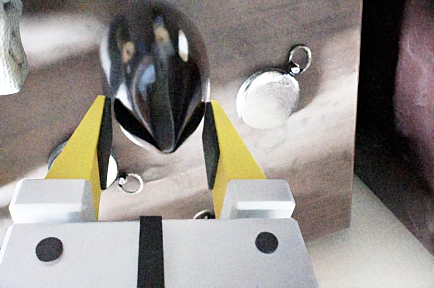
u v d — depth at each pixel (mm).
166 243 95
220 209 135
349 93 295
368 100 377
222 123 147
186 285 87
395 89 330
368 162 415
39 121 239
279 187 118
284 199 114
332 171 339
